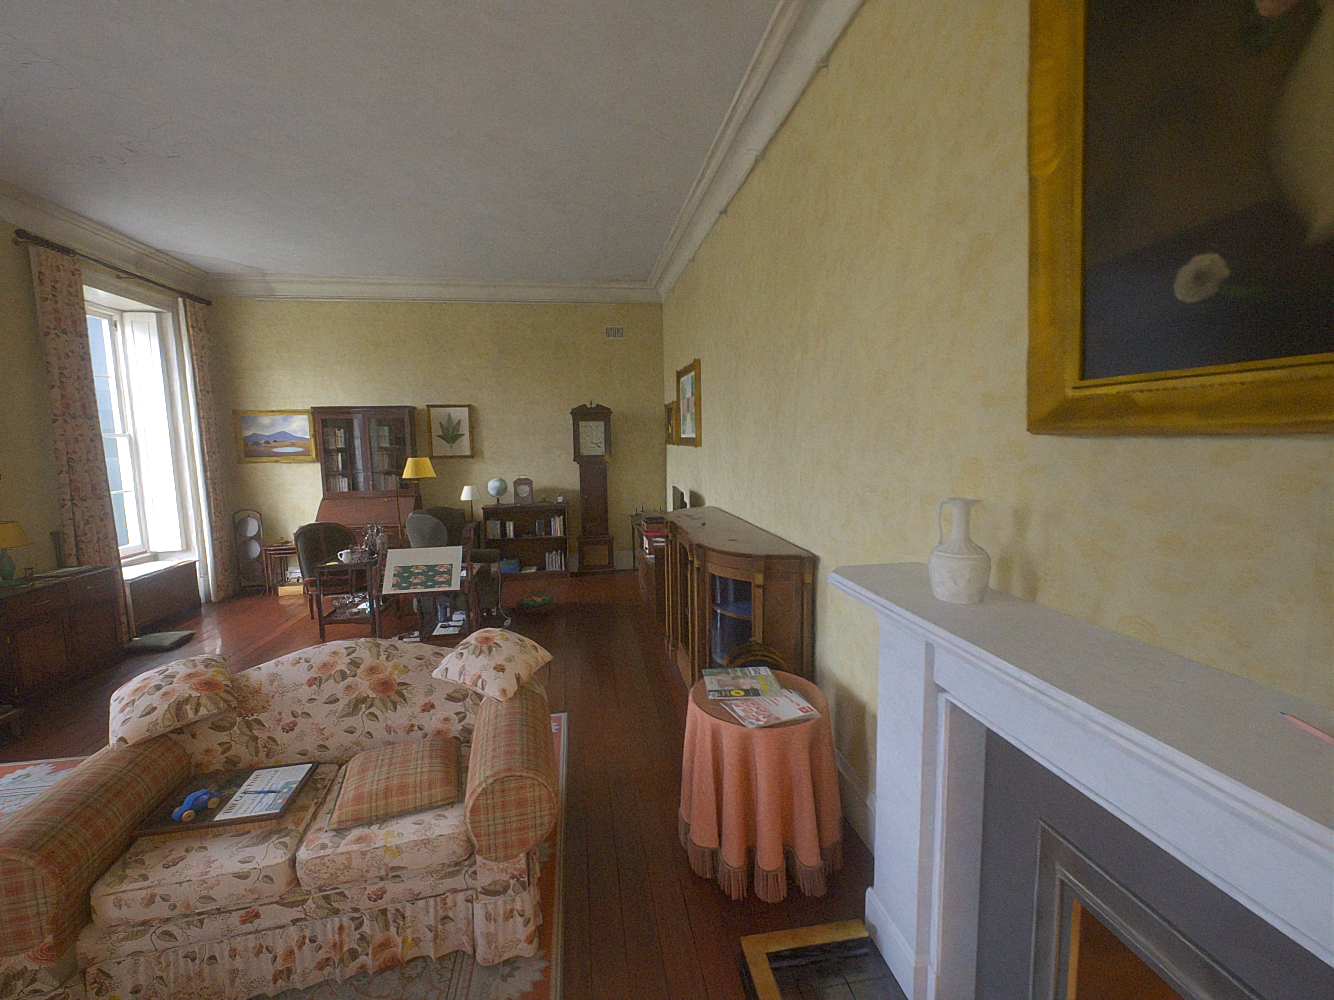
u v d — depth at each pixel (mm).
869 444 2290
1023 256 1484
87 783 1817
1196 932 1062
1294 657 950
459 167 3941
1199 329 1034
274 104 3167
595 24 2602
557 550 7281
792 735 2097
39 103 3115
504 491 6925
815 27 2527
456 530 5731
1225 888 895
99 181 4043
